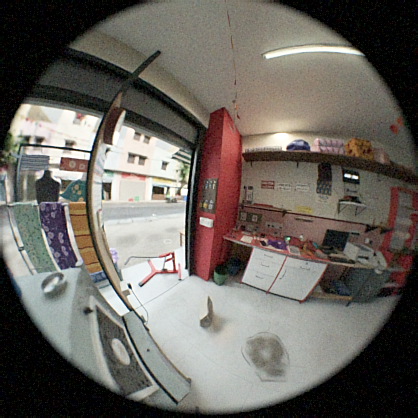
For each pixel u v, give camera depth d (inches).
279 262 29.23
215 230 40.03
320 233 29.65
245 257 58.73
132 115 15.87
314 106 13.55
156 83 12.99
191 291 33.96
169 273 43.79
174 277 41.56
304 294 18.06
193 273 47.65
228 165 43.00
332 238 21.89
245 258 58.67
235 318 19.87
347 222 18.27
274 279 29.37
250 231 55.16
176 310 22.06
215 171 37.84
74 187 12.81
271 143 46.57
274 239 42.31
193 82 19.30
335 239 20.58
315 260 18.95
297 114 22.96
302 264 22.65
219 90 23.30
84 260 11.18
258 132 49.03
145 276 35.95
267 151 38.92
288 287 24.07
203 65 11.72
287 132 38.40
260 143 51.23
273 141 45.50
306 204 36.25
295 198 40.51
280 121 32.74
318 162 28.77
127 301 10.67
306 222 35.93
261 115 33.54
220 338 11.81
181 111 27.32
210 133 39.08
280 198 46.33
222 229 46.56
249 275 37.26
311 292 17.10
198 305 26.33
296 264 24.33
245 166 59.60
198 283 40.06
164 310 20.63
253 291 33.62
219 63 10.73
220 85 20.61
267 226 49.71
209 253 40.44
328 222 26.87
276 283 28.16
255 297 29.54
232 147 45.35
